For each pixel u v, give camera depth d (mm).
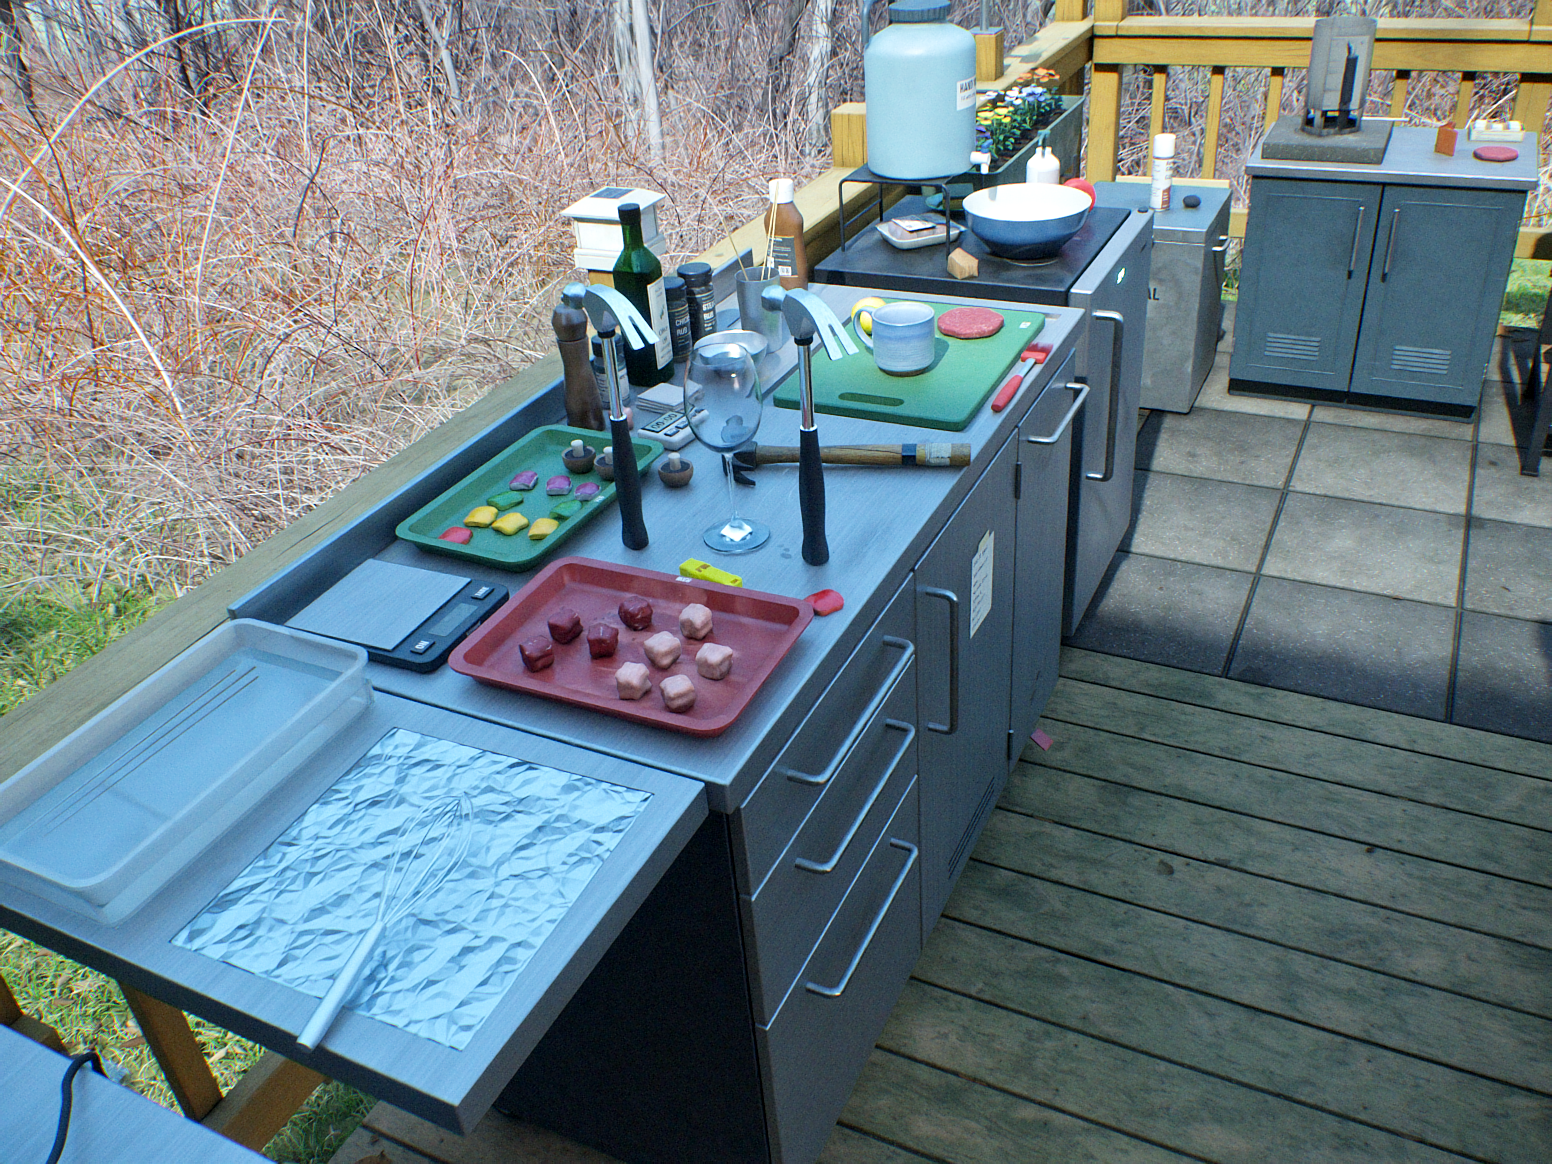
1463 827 2304
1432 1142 1802
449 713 1313
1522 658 2698
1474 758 2452
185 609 1523
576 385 1805
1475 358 3436
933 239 2570
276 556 1614
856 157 2930
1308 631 2835
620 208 1848
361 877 1123
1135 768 2502
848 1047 1710
